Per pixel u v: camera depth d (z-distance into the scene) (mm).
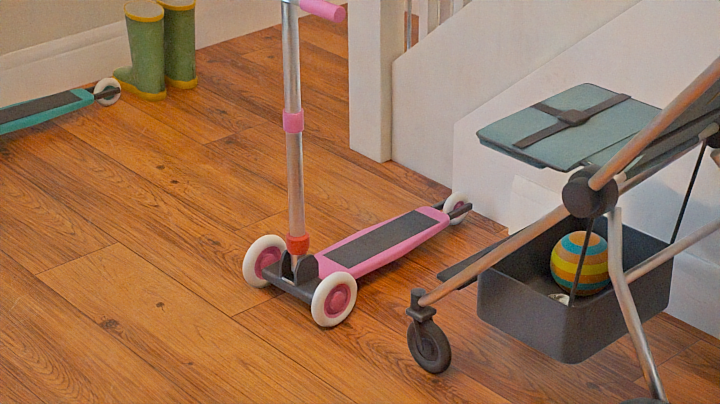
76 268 2961
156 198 3241
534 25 2885
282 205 3204
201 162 3406
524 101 2929
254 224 3125
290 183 2680
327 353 2670
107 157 3435
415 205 3198
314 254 3004
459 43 3080
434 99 3208
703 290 2691
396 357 2656
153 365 2639
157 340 2715
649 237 2523
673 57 2586
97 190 3279
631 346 2681
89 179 3330
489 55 3018
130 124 3606
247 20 4155
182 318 2784
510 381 2583
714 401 2522
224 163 3400
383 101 3316
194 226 3120
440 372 2583
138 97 3759
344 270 2833
